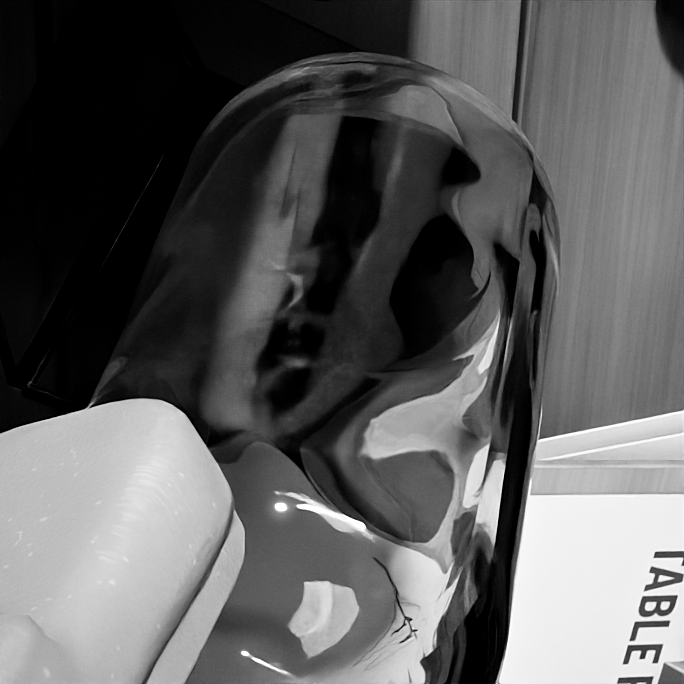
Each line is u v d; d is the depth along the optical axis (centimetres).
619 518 54.0
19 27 44.5
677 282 52.7
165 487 13.2
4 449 14.5
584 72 48.8
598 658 56.3
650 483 53.9
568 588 54.8
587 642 55.9
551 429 53.9
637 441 54.3
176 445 13.5
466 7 47.1
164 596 12.9
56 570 12.7
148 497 13.1
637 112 49.8
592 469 53.1
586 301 52.2
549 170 49.9
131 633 12.5
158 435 13.6
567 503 53.3
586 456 53.9
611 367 53.4
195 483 13.5
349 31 46.6
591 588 55.0
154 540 12.9
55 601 12.4
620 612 55.7
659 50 49.1
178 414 13.8
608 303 52.4
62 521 13.1
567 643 55.7
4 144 45.7
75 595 12.5
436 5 46.9
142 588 12.7
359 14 46.5
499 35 47.7
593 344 52.9
